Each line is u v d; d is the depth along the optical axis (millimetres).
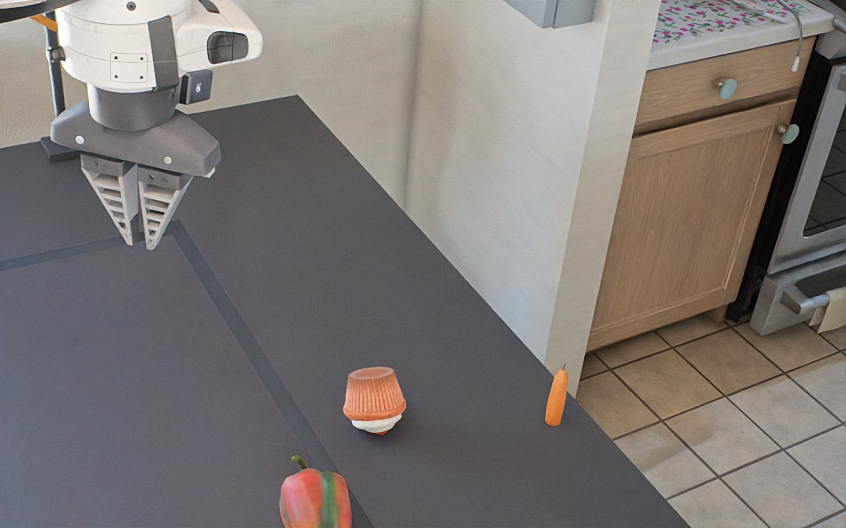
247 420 1422
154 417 1413
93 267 1640
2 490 1302
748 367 2987
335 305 1616
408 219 1802
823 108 2648
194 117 1998
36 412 1403
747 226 2850
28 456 1346
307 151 1939
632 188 2554
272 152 1927
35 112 2342
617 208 2566
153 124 800
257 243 1718
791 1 2574
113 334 1529
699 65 2428
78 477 1326
